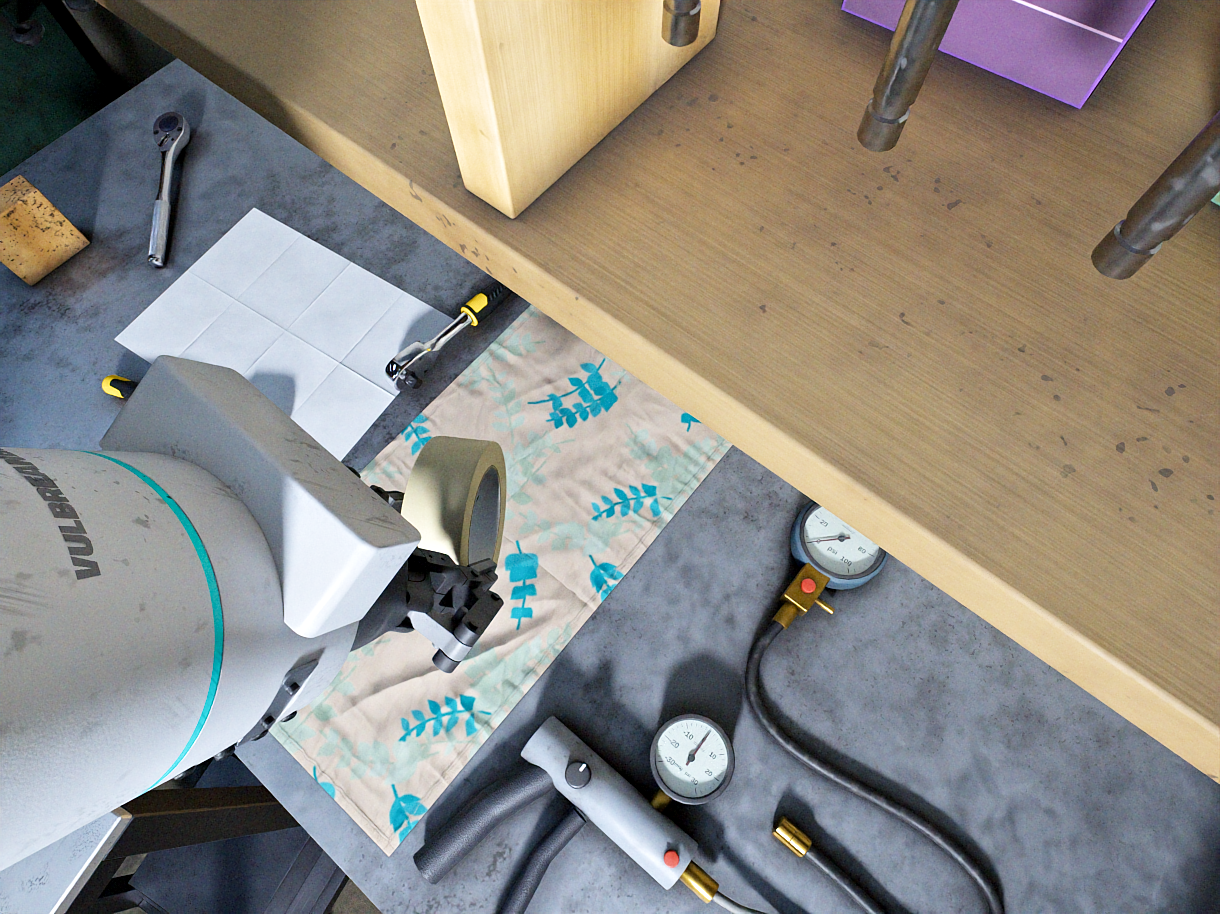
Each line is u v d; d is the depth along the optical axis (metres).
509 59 0.149
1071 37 0.186
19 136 1.341
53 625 0.140
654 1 0.177
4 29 1.231
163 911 1.125
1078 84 0.194
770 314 0.173
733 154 0.194
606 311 0.174
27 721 0.133
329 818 0.562
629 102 0.196
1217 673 0.138
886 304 0.173
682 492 0.666
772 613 0.621
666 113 0.200
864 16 0.214
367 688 0.600
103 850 0.533
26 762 0.134
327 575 0.205
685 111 0.200
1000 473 0.155
